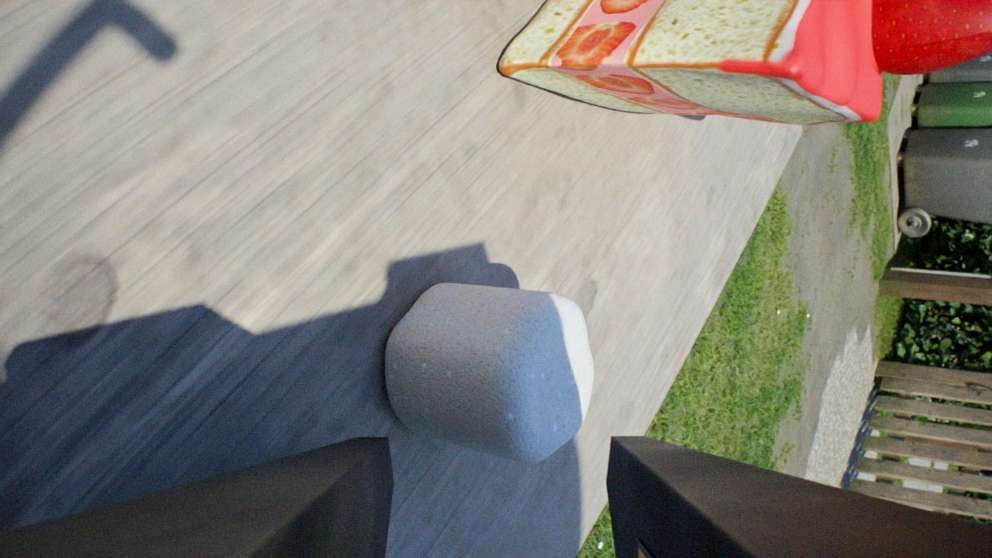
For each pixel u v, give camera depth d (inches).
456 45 6.50
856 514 2.69
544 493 8.18
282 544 2.61
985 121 185.29
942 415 166.09
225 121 4.82
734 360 99.63
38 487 4.02
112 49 4.17
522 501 7.86
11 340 3.86
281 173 5.21
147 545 2.31
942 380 173.43
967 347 179.40
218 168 4.81
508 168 7.21
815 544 2.32
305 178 5.37
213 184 4.80
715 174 11.13
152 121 4.42
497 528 7.55
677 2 6.51
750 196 12.37
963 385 170.32
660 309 10.02
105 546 2.27
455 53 6.50
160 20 4.39
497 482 7.49
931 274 171.86
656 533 3.68
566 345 6.01
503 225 7.22
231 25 4.78
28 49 3.79
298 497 3.16
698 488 3.31
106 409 4.33
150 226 4.48
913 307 193.49
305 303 5.47
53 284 4.03
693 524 2.96
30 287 3.93
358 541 4.05
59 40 3.92
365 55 5.71
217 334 4.91
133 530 2.49
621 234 9.02
